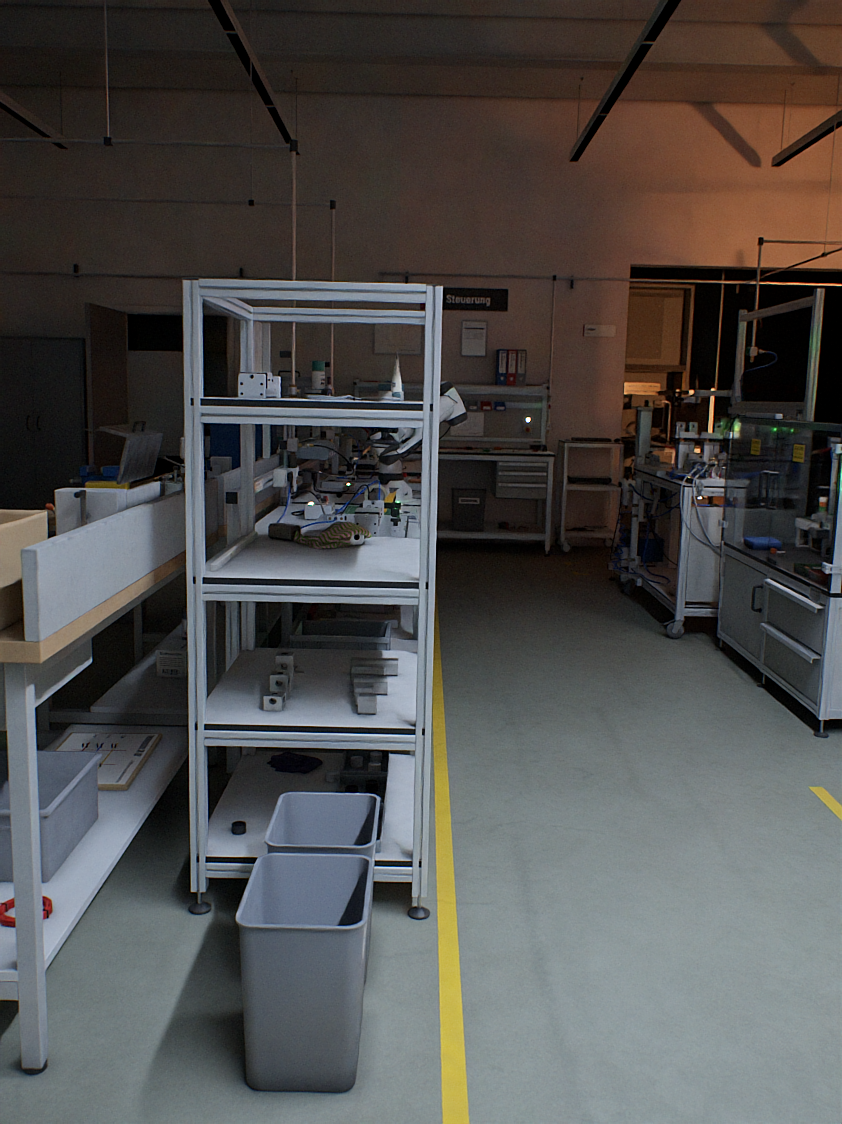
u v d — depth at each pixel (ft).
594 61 23.259
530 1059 6.924
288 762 10.817
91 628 7.504
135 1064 6.775
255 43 23.440
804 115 29.604
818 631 13.923
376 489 16.289
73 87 29.485
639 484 23.289
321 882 7.296
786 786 12.010
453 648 18.256
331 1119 6.304
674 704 15.178
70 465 29.746
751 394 50.952
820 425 14.090
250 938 6.328
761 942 8.505
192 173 29.863
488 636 19.244
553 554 29.705
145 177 29.881
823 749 13.340
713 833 10.644
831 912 9.039
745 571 17.116
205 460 52.273
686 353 44.332
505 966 8.053
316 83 28.645
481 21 23.364
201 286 7.964
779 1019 7.443
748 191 29.941
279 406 8.079
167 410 32.369
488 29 23.392
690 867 9.851
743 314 22.477
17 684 6.233
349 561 9.232
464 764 12.479
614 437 31.087
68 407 29.479
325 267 30.288
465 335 30.561
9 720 6.269
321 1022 6.438
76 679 15.735
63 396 29.429
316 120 29.628
